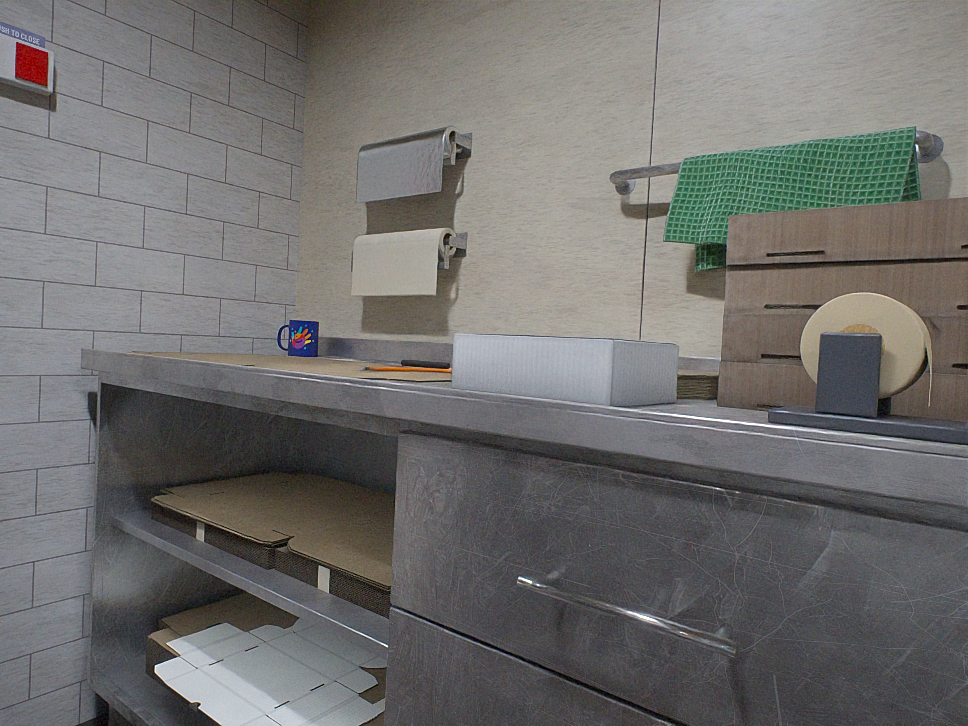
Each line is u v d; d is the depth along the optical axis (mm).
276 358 1487
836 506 525
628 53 1279
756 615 558
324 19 1866
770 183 1030
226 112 1722
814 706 529
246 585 1130
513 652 714
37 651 1439
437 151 1477
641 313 1260
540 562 694
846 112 1043
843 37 1047
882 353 570
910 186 947
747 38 1139
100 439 1439
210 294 1716
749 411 738
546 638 688
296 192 1914
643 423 606
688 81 1204
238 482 1639
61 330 1439
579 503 665
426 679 793
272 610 1626
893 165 928
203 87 1668
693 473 615
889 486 485
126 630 1512
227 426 1690
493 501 733
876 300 574
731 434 557
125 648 1513
